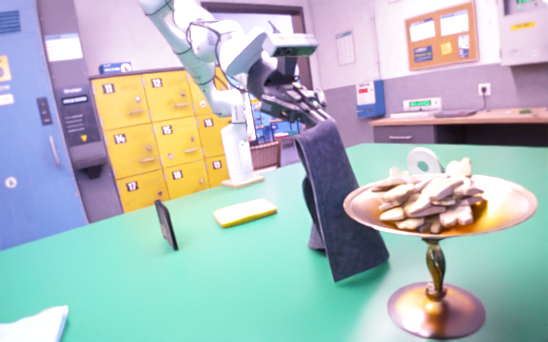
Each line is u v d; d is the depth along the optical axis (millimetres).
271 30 5526
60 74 1755
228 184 1166
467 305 365
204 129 2330
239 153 1131
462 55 2235
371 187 400
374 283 451
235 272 544
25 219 1652
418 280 439
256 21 4782
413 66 2581
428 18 2358
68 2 1721
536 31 1688
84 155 1887
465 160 413
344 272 459
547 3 1645
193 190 2330
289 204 866
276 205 874
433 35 2368
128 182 2060
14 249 824
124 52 2355
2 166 1560
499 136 2153
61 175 1745
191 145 2285
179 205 1030
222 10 2855
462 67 2277
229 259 596
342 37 3116
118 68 2072
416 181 377
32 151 1643
